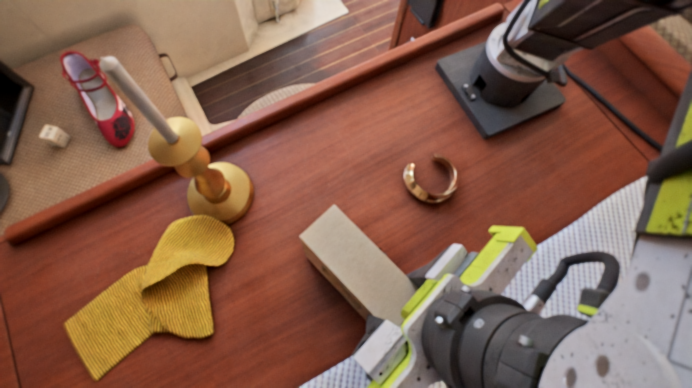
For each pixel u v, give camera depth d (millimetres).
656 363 87
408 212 473
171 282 431
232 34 1330
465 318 208
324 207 474
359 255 332
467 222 468
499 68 458
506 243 266
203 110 1352
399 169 494
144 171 464
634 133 517
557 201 480
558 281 221
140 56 991
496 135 514
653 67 503
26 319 422
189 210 471
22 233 438
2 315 424
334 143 507
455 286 242
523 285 439
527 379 143
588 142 511
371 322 300
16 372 404
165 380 401
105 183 458
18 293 433
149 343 415
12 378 401
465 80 527
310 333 420
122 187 462
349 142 508
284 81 1400
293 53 1448
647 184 117
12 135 879
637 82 542
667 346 92
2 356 408
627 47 525
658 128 521
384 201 478
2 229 815
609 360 102
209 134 484
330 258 330
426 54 563
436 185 486
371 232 463
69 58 860
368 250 333
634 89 544
